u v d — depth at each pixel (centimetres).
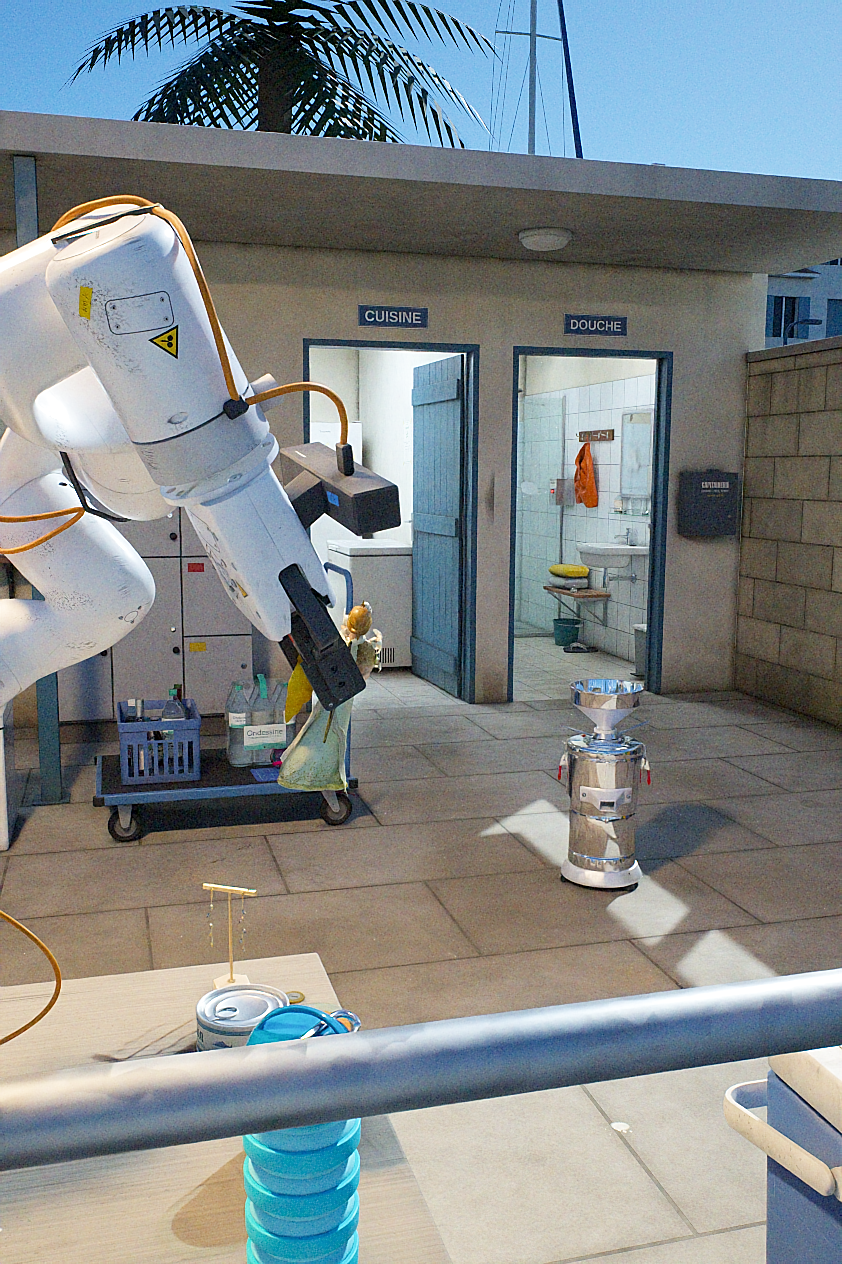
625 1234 200.3
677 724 603.5
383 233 557.2
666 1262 193.3
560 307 634.7
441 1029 57.5
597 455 843.3
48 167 438.0
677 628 682.8
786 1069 105.6
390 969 305.9
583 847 364.5
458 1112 238.0
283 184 462.2
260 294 590.1
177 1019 109.6
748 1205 208.4
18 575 577.6
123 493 86.1
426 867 384.5
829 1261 100.7
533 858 394.0
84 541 93.6
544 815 443.2
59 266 57.3
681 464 668.3
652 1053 59.0
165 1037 106.1
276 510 63.9
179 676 560.9
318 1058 55.1
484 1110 238.8
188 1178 85.1
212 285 583.0
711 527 661.3
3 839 397.7
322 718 76.4
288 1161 67.6
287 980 118.1
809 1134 102.5
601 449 836.1
